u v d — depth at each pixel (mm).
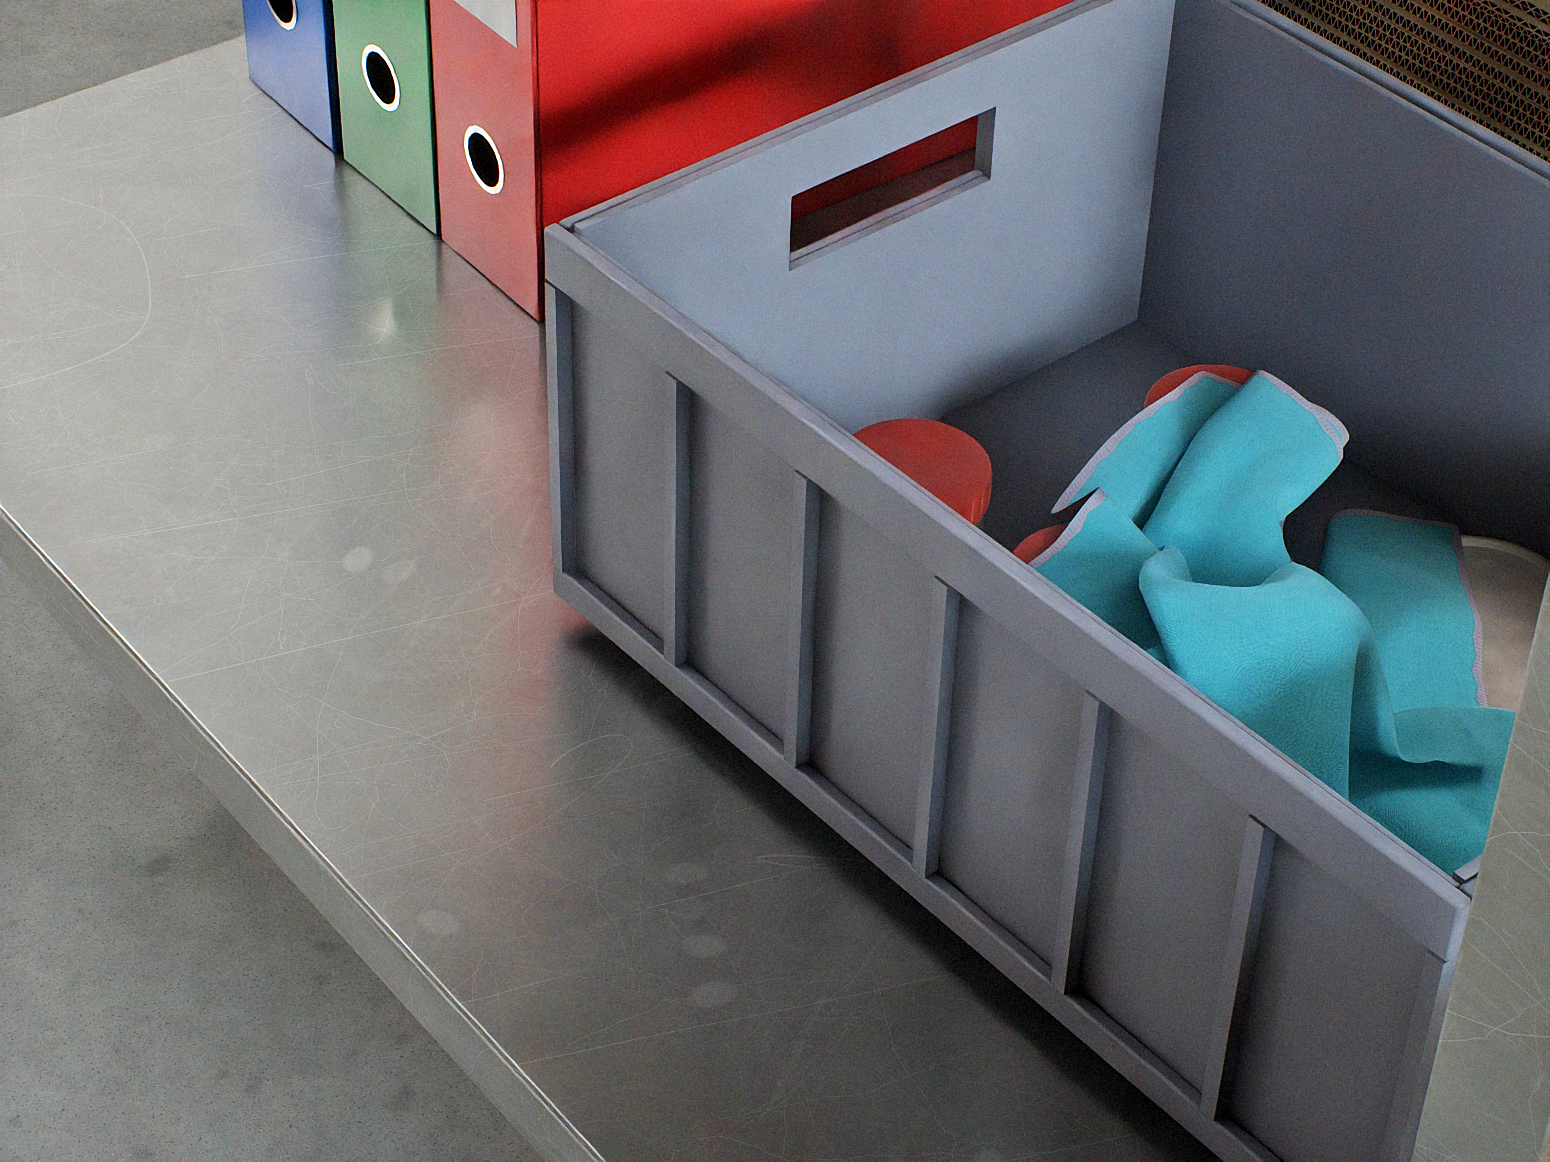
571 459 1126
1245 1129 965
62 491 1221
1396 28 1458
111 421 1255
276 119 1426
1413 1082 879
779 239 1133
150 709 1163
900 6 1343
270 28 1411
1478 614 1123
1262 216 1222
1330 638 1022
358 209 1373
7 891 1335
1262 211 1221
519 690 1141
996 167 1193
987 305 1234
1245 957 921
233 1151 1233
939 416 1252
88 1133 1238
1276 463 1114
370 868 1072
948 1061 1013
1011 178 1203
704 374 1021
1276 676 1012
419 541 1203
